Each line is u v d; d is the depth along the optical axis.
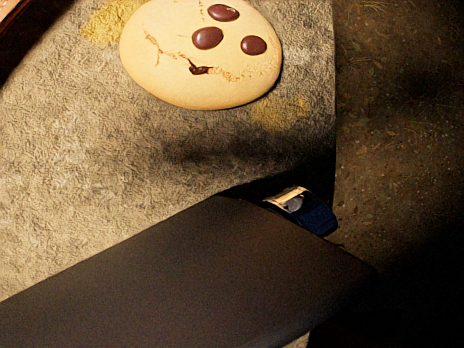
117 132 0.138
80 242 0.144
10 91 0.115
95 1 0.116
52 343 0.084
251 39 0.128
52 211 0.136
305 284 0.084
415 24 1.128
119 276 0.108
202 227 0.122
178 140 0.149
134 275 0.106
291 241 0.098
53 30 0.114
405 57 1.145
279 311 0.079
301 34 0.157
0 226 0.128
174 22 0.118
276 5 0.147
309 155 0.179
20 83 0.116
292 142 0.173
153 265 0.108
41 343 0.085
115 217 0.148
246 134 0.161
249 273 0.092
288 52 0.157
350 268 0.085
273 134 0.167
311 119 0.173
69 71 0.122
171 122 0.146
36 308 0.105
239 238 0.107
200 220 0.128
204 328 0.079
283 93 0.163
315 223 0.114
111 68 0.129
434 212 1.489
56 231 0.139
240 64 0.132
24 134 0.123
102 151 0.138
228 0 0.125
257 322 0.078
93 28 0.120
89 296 0.102
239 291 0.087
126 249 0.129
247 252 0.100
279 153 0.171
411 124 1.224
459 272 1.861
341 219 1.226
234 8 0.123
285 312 0.078
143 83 0.130
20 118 0.120
